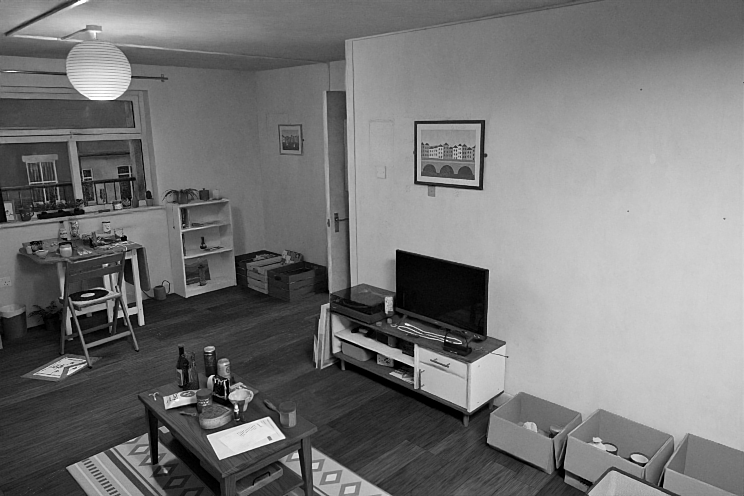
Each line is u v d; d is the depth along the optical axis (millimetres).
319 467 2814
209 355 2910
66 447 3025
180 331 4694
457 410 3357
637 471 2388
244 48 4204
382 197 3833
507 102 3025
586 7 2642
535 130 2934
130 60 4893
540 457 2731
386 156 3741
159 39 3702
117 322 4927
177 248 5544
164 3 2599
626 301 2738
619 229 2704
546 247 3001
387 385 3686
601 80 2648
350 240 4149
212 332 4662
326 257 5750
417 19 3095
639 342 2725
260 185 6379
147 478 2745
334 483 2689
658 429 2729
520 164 3030
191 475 2764
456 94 3254
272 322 4877
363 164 3914
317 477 2736
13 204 4683
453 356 3106
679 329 2581
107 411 3399
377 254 3964
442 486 2662
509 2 2678
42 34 3436
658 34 2441
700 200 2430
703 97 2358
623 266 2720
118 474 2780
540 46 2838
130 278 5066
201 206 5856
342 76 5133
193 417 2561
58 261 4238
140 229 5437
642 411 2771
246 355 4191
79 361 4121
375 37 3628
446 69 3276
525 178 3023
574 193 2837
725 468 2473
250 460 2238
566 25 2724
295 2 2615
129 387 3706
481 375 3124
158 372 3924
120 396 3585
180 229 5444
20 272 4737
